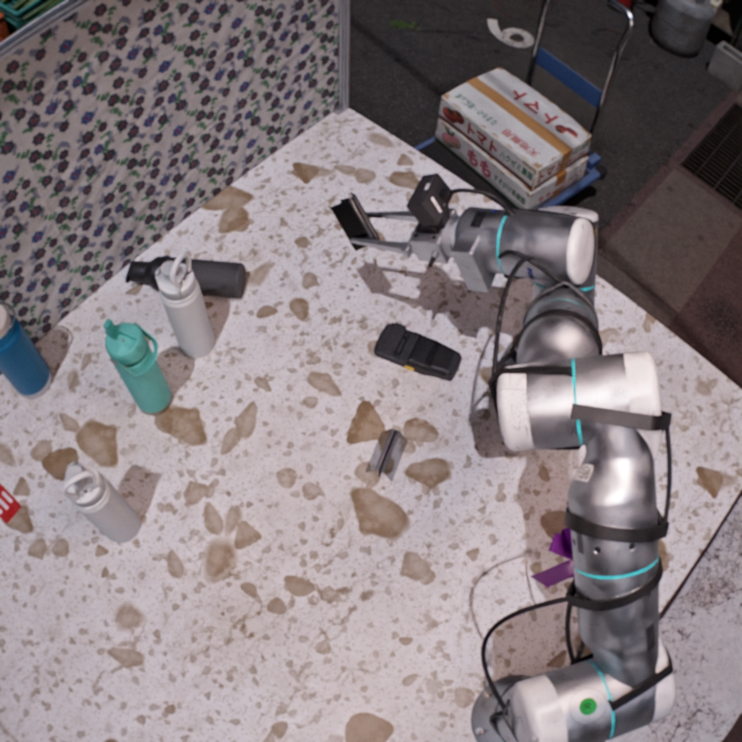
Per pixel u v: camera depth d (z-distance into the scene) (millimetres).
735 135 2974
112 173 1374
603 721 813
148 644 1239
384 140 1788
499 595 1300
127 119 1306
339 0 1521
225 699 1201
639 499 782
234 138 1604
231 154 1635
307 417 1450
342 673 1231
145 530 1337
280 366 1498
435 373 1481
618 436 788
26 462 1387
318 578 1308
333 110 1823
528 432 819
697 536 1350
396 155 1765
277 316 1551
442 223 1123
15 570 1285
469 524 1360
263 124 1650
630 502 780
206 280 1511
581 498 806
